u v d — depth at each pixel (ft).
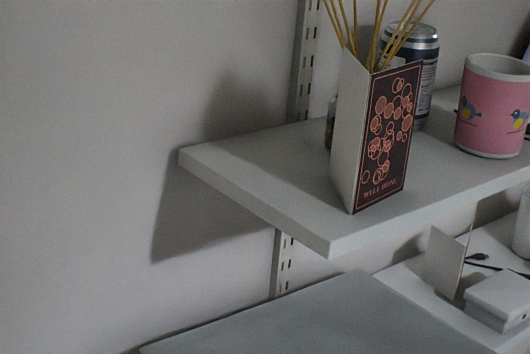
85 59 2.343
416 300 3.417
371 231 2.244
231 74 2.735
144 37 2.456
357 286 3.286
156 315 2.868
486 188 2.596
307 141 2.784
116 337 2.773
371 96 2.180
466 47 3.588
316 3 2.831
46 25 2.221
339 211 2.311
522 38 3.889
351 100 2.304
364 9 3.062
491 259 3.800
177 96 2.614
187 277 2.908
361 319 3.066
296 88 2.907
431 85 2.905
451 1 3.407
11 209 2.332
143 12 2.424
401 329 3.020
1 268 2.370
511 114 2.705
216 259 2.977
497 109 2.699
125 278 2.715
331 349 2.863
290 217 2.252
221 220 2.928
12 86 2.211
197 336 2.864
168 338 2.834
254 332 2.923
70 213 2.481
